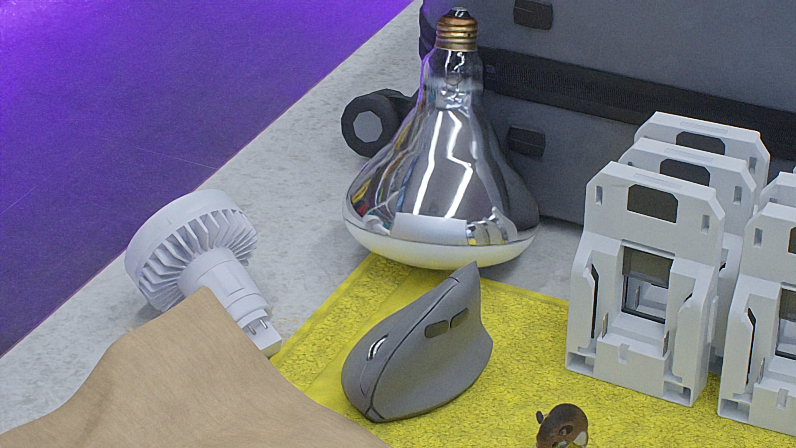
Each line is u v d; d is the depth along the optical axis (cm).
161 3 295.0
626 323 119.9
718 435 116.6
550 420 113.3
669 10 123.9
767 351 115.6
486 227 125.2
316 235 135.3
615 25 126.0
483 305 127.7
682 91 125.9
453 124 126.8
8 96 270.4
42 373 121.7
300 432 115.1
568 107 130.0
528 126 132.2
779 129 124.3
